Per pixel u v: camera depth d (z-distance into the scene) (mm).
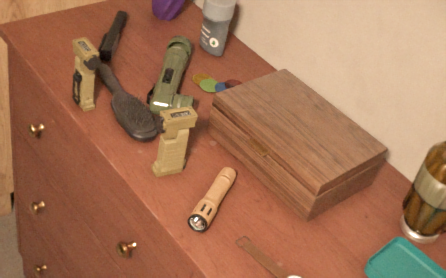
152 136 1106
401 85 1131
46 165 1364
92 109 1154
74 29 1345
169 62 1231
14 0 1541
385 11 1109
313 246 995
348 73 1224
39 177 1427
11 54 1343
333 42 1231
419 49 1077
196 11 1491
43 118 1295
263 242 984
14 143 1505
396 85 1140
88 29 1354
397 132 1171
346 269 970
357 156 1048
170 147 1019
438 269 982
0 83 1669
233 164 1108
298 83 1180
